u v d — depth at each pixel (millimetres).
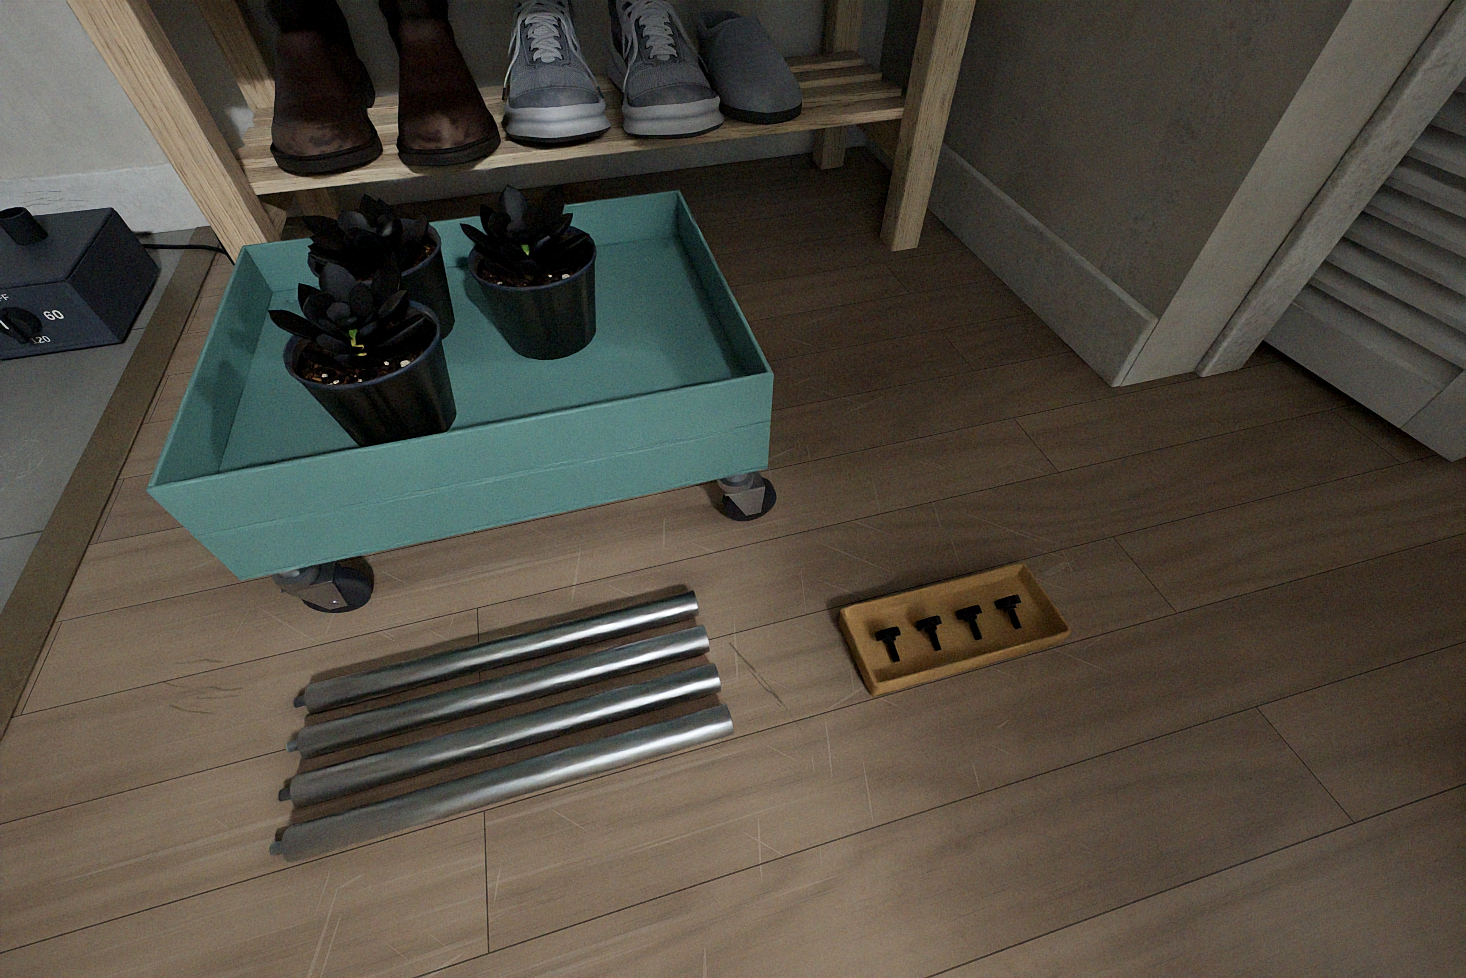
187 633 540
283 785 462
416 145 687
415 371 432
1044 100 756
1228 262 632
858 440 682
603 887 419
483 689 484
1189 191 610
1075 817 445
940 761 469
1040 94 760
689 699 491
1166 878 422
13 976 393
